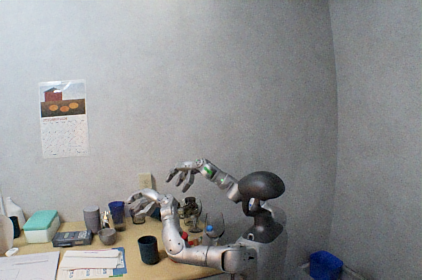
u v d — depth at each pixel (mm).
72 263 827
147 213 853
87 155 1266
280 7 1554
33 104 1152
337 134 1809
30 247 934
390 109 1320
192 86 1416
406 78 1182
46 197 1211
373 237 1458
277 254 668
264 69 1550
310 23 1646
